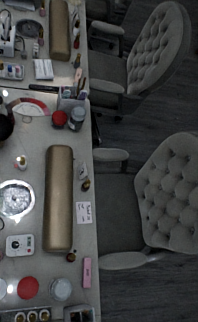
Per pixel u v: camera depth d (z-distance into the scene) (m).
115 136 2.093
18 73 1.097
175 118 2.355
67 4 1.349
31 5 1.339
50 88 1.148
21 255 0.820
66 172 0.933
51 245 0.814
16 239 0.834
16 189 0.920
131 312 1.566
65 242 0.828
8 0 1.310
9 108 1.050
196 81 2.656
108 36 2.596
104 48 2.505
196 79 2.670
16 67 1.072
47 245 0.815
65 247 0.825
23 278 0.757
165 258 1.766
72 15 1.390
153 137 2.192
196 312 1.667
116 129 2.126
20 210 0.894
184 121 2.368
